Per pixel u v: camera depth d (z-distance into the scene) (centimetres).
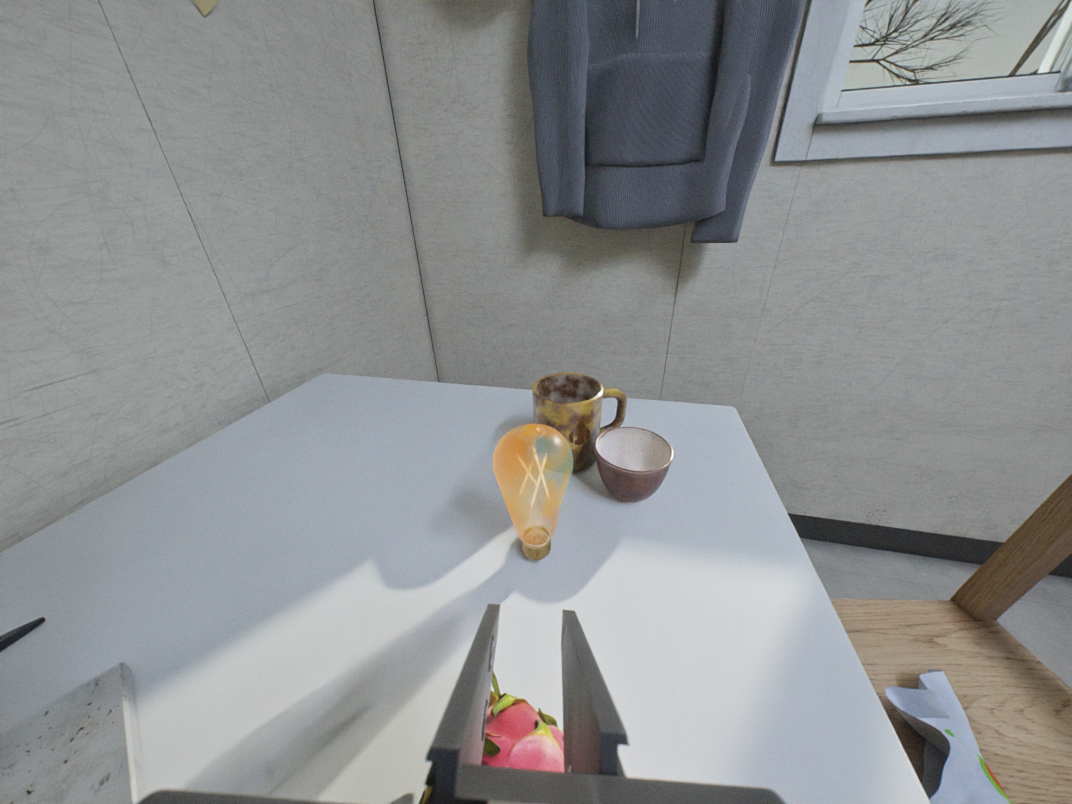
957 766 37.0
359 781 20.3
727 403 106.4
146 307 47.5
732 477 41.4
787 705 22.8
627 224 82.6
